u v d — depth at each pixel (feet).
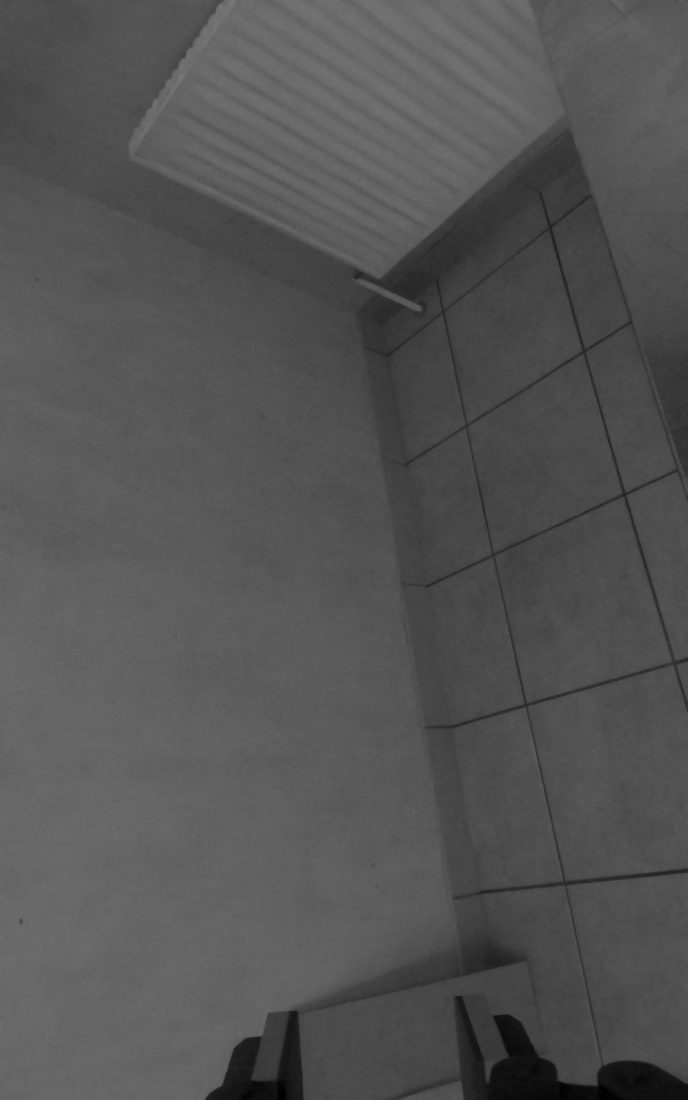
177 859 3.852
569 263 5.221
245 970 3.862
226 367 5.294
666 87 1.298
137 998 3.507
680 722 4.188
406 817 4.841
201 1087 3.533
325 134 4.637
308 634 4.880
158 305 5.116
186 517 4.626
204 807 4.036
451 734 5.308
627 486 4.636
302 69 4.211
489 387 5.568
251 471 5.085
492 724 5.087
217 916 3.874
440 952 4.632
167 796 3.935
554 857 4.615
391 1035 4.089
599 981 4.294
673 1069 3.929
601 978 4.289
